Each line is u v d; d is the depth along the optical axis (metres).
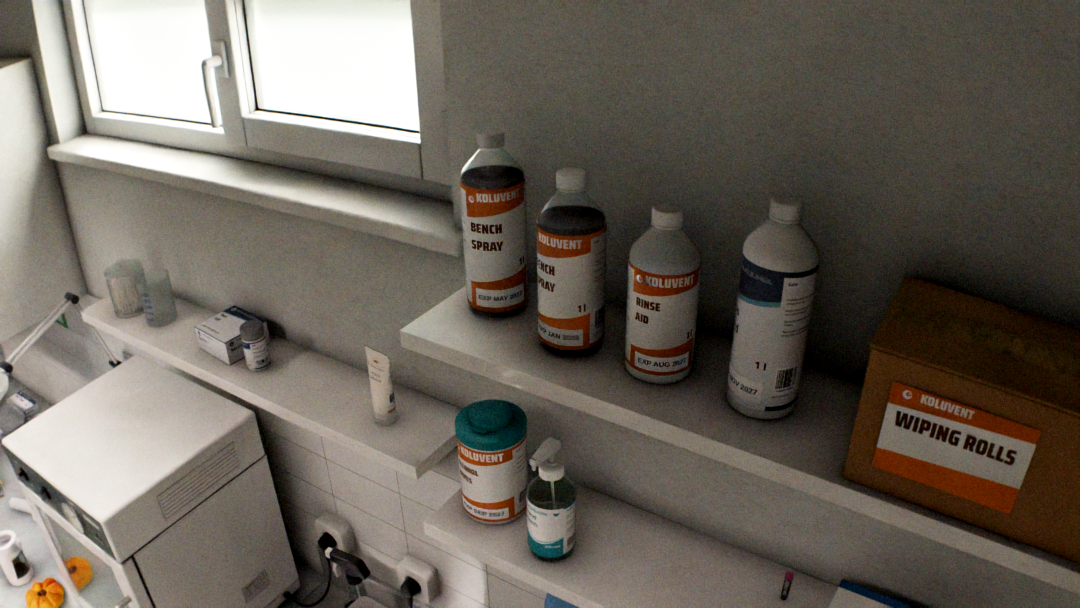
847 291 0.935
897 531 1.050
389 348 1.463
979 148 0.761
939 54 0.737
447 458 1.511
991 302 0.809
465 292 1.183
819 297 0.960
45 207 1.890
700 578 1.183
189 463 1.576
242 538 1.763
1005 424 0.699
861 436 0.802
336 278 1.452
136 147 1.707
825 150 0.865
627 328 0.979
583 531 1.270
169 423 1.664
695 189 0.985
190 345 1.634
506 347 1.063
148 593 1.585
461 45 1.065
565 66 0.997
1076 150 0.697
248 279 1.609
